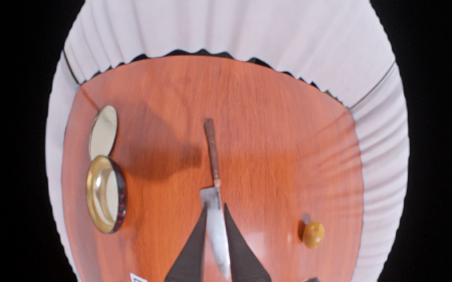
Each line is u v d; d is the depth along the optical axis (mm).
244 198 287
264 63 942
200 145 298
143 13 193
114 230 164
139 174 250
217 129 317
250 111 349
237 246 86
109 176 223
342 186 369
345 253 292
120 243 188
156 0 181
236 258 75
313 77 426
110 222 194
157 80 320
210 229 251
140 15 193
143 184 247
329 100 484
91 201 164
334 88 475
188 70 347
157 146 276
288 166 331
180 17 262
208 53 591
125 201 203
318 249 282
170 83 325
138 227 218
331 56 327
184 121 305
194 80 341
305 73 435
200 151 295
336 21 178
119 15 156
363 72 278
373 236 206
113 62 282
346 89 445
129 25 216
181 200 259
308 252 276
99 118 247
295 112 390
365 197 400
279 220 288
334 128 437
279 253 265
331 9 152
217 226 254
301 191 321
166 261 213
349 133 481
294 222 294
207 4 246
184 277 55
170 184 262
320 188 338
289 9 228
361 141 488
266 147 331
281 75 424
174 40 333
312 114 412
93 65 237
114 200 213
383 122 247
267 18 280
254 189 297
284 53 354
